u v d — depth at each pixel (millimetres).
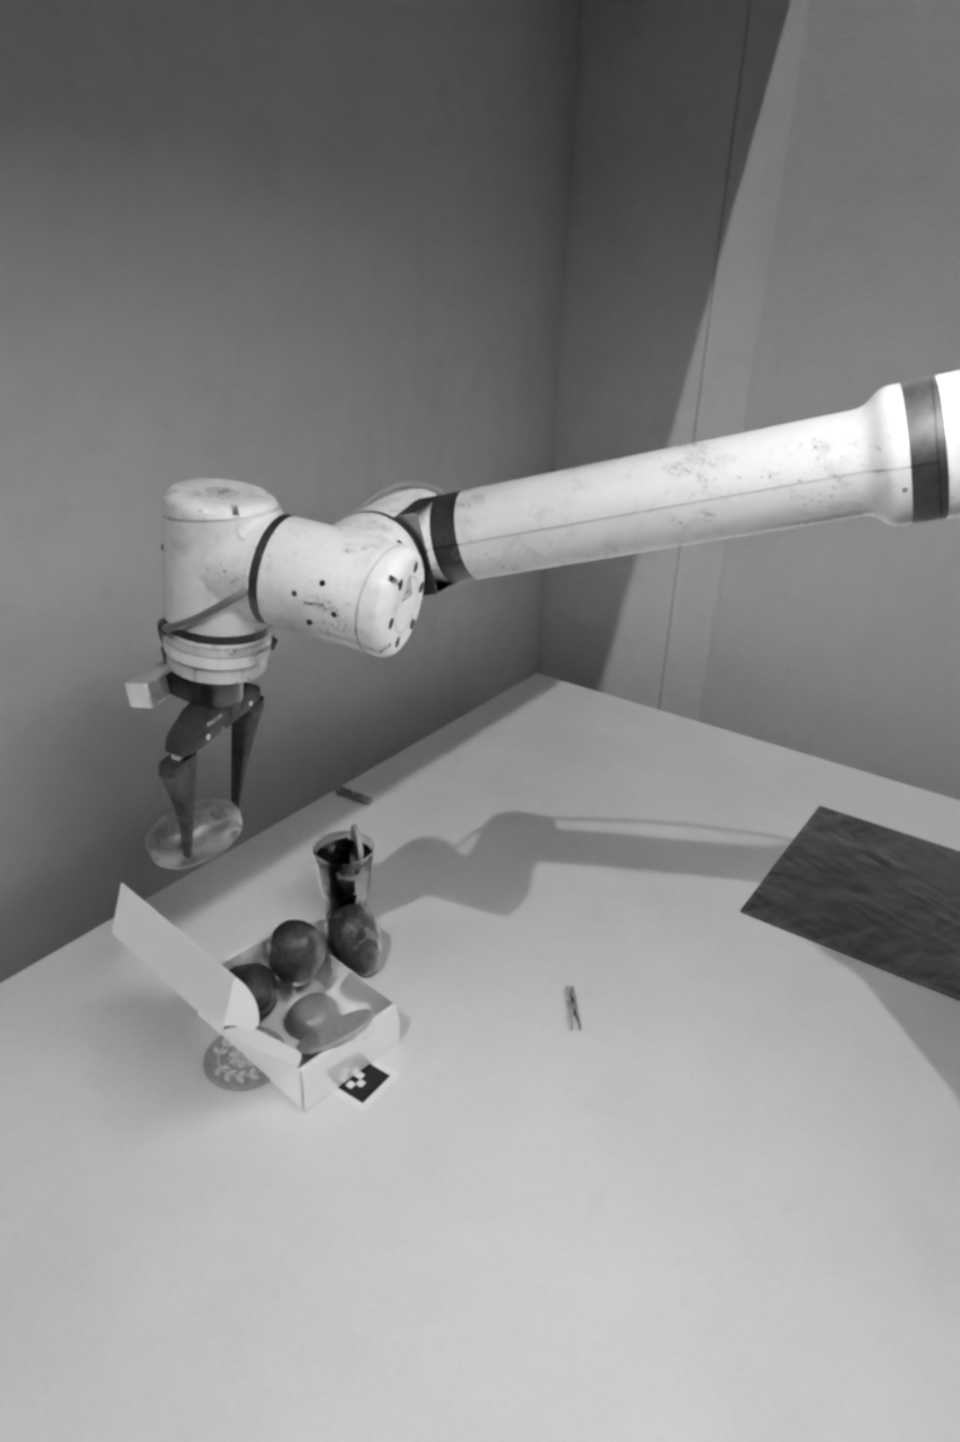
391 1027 1140
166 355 1318
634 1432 787
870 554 1895
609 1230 949
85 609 1324
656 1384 821
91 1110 1062
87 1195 967
